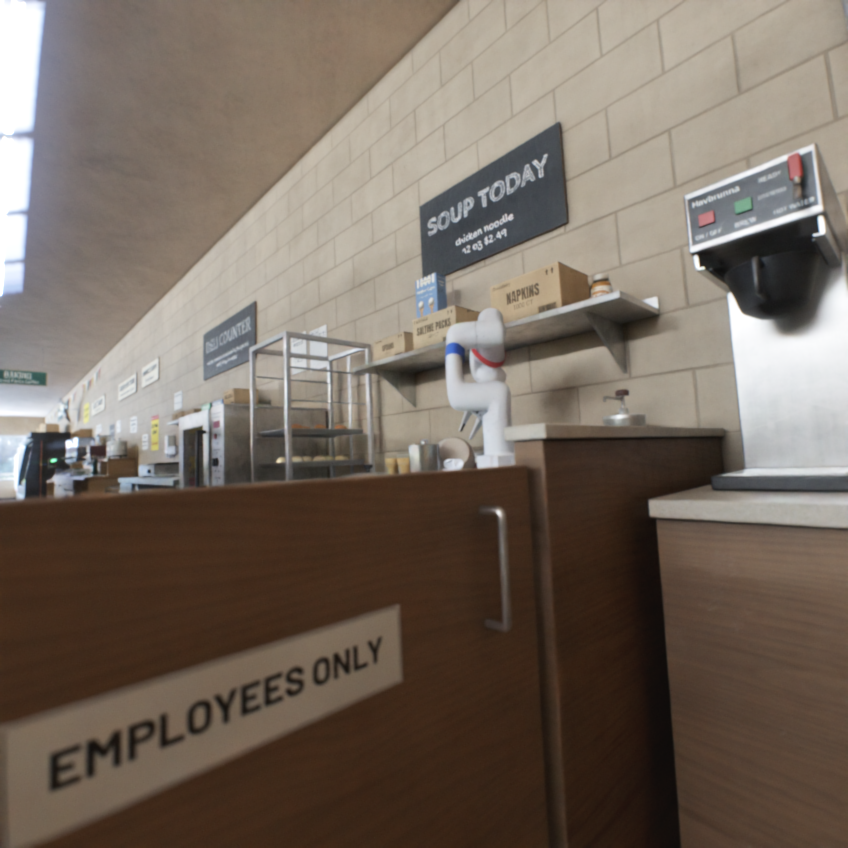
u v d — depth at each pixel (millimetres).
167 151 3307
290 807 451
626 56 1679
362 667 520
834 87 1252
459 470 658
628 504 959
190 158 3394
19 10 2136
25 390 12545
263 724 441
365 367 2287
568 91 1848
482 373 1605
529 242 1968
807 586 732
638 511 988
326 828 474
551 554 757
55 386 12143
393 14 2356
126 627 376
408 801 545
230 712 423
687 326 1510
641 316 1583
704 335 1472
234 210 4121
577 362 1794
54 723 340
